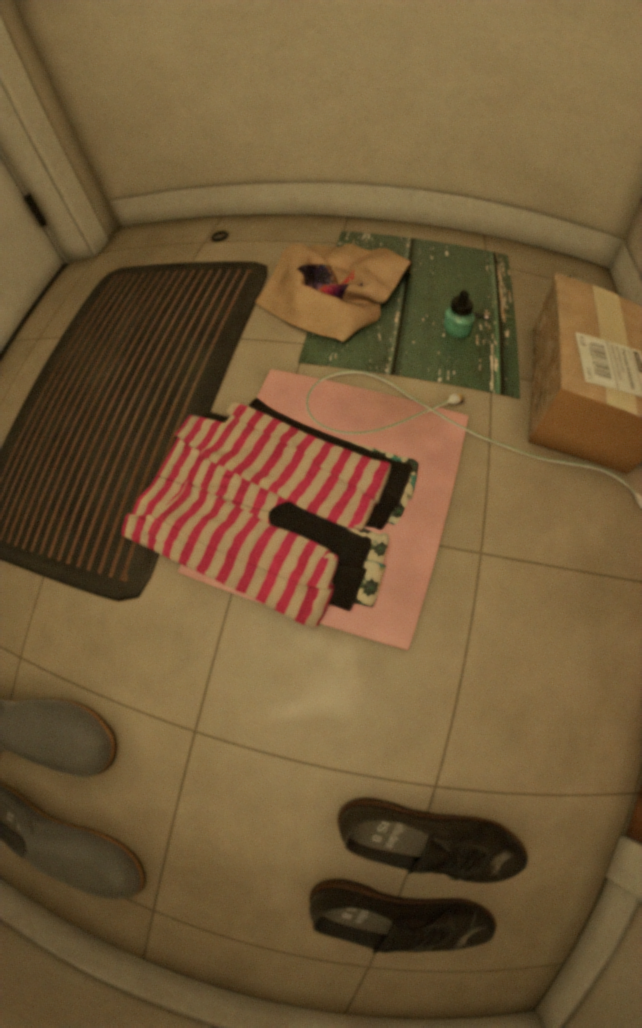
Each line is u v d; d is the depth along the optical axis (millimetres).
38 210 744
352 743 479
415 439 608
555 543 533
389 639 516
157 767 489
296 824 447
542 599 510
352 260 760
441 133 583
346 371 663
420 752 464
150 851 444
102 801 474
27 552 621
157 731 507
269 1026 267
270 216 867
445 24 348
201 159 745
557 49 313
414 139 614
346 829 382
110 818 464
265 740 491
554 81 382
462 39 369
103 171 780
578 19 228
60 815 468
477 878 360
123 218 922
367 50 442
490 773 441
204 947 378
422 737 471
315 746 482
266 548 541
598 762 417
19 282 801
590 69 320
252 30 424
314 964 357
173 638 551
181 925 395
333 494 571
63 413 712
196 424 649
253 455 606
